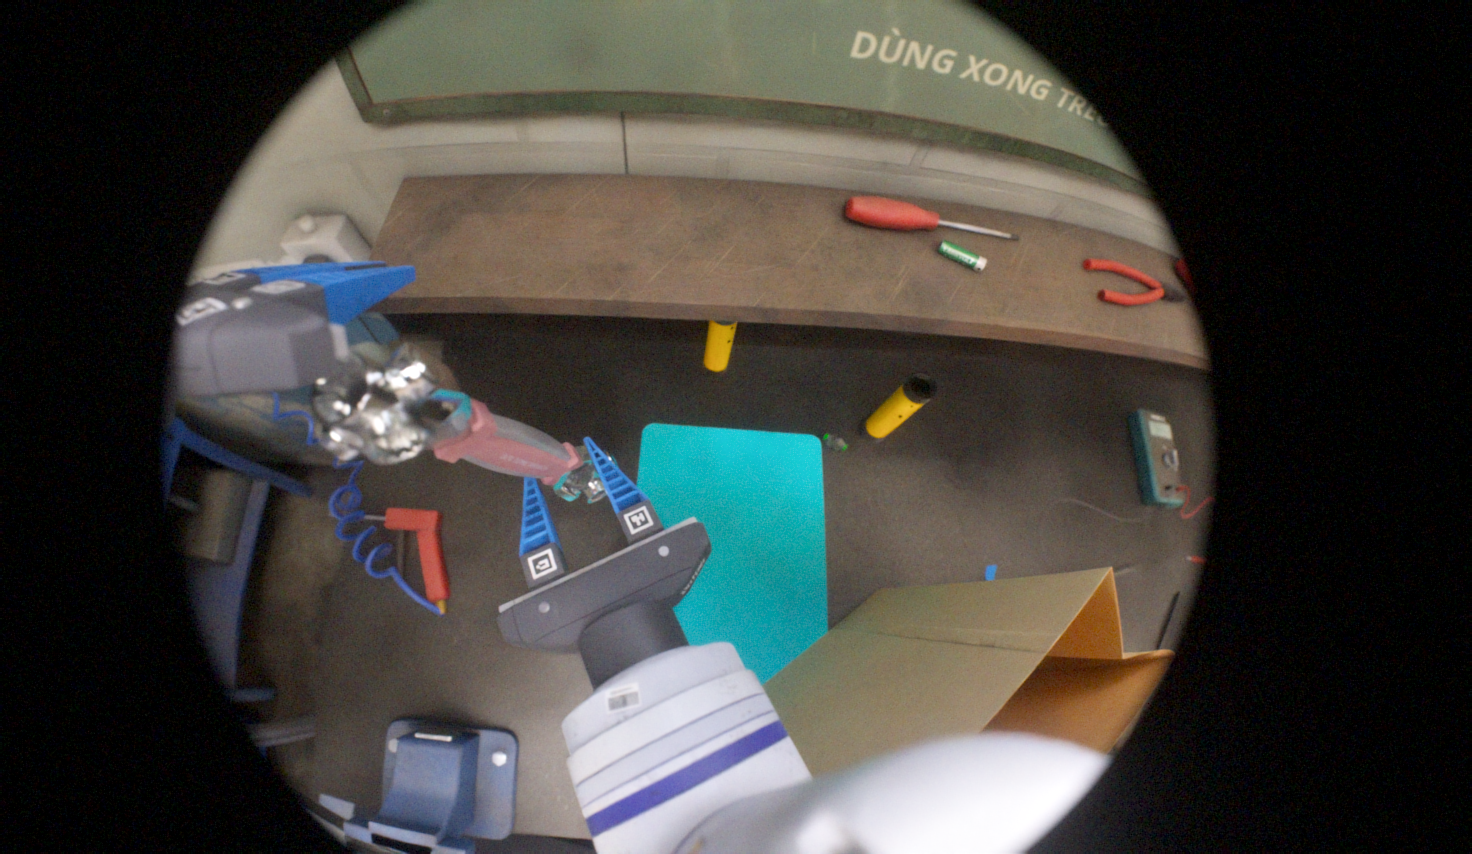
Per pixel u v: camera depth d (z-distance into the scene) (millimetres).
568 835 493
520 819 496
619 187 461
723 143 434
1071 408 727
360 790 491
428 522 594
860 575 617
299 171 437
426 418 172
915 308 422
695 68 352
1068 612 265
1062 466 688
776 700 479
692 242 437
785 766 176
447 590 575
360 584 583
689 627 581
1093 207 458
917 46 319
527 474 286
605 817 165
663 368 717
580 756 181
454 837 423
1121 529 654
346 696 531
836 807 58
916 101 365
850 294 424
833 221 456
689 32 324
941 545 636
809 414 700
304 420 1134
